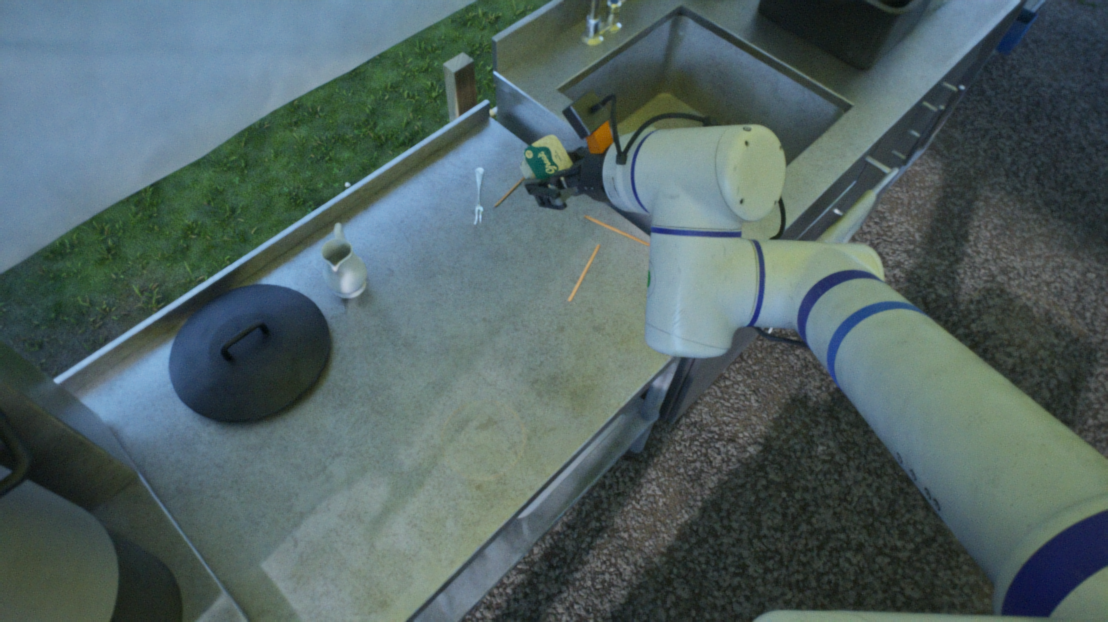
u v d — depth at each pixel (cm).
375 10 118.0
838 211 158.0
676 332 75.8
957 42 150.8
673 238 74.8
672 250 75.0
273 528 101.9
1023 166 253.5
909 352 54.3
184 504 103.3
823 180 128.2
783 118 153.4
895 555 178.9
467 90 159.3
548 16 140.5
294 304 119.1
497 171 140.0
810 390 202.9
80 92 90.8
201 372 111.3
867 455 193.0
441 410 112.5
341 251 121.0
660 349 77.5
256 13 102.7
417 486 105.9
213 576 95.4
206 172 239.2
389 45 125.3
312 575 98.7
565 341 120.0
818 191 126.8
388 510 103.8
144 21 91.3
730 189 69.2
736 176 68.9
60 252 219.8
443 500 104.9
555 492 159.6
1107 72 283.0
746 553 177.9
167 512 99.8
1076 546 34.2
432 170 139.6
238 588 97.4
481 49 277.8
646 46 154.8
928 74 144.9
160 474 105.5
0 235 94.4
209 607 93.3
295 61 113.2
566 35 147.6
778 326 78.1
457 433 110.6
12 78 84.2
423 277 126.0
